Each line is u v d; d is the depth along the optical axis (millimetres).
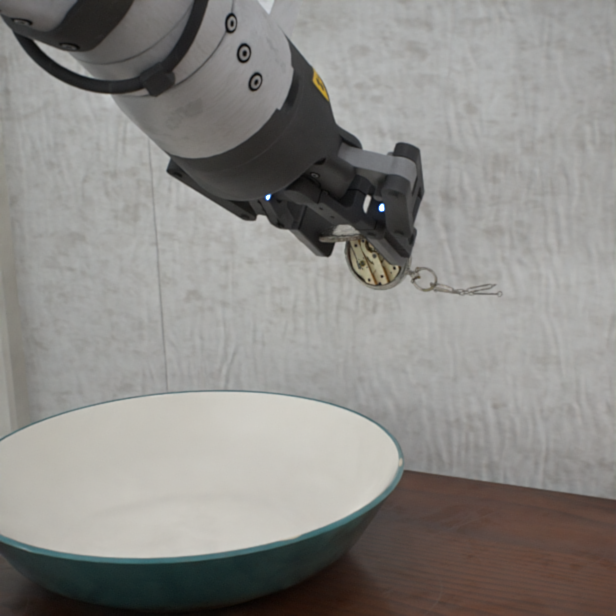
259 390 943
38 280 994
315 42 864
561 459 868
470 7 820
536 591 755
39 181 972
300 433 874
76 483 860
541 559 787
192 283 943
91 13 601
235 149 690
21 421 1019
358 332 903
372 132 864
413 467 911
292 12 735
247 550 696
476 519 836
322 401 873
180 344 959
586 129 811
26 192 979
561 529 820
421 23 834
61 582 723
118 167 944
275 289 919
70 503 848
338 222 779
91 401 1002
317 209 771
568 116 813
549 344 853
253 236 916
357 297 897
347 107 867
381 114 859
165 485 873
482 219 850
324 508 830
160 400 896
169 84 636
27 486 837
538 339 855
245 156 696
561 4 798
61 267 983
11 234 993
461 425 890
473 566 783
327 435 862
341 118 870
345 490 832
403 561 792
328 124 725
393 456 802
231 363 947
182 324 955
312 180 753
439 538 816
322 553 731
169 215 937
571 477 869
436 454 902
